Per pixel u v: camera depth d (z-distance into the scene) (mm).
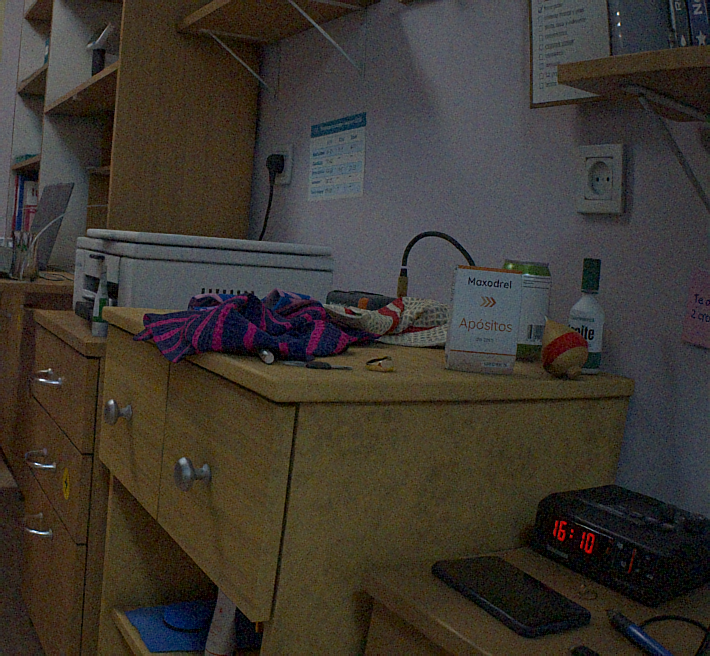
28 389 2324
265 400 760
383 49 1420
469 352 834
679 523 636
